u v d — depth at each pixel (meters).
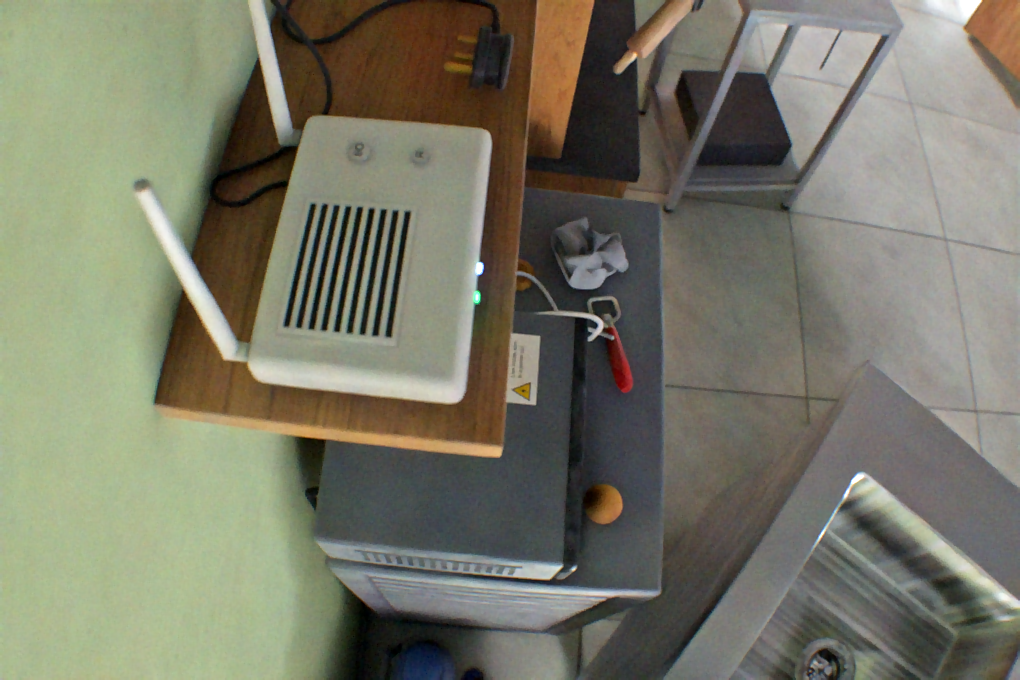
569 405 0.845
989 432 2.041
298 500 0.919
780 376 2.056
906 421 1.042
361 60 0.579
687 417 1.984
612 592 0.888
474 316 0.496
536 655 1.706
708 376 2.038
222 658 0.613
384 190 0.489
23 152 0.273
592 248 1.044
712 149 2.072
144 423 0.439
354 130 0.507
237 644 0.661
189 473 0.526
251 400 0.459
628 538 0.914
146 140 0.399
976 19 2.691
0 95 0.247
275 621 0.817
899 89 2.600
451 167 0.501
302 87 0.563
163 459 0.474
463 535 0.776
